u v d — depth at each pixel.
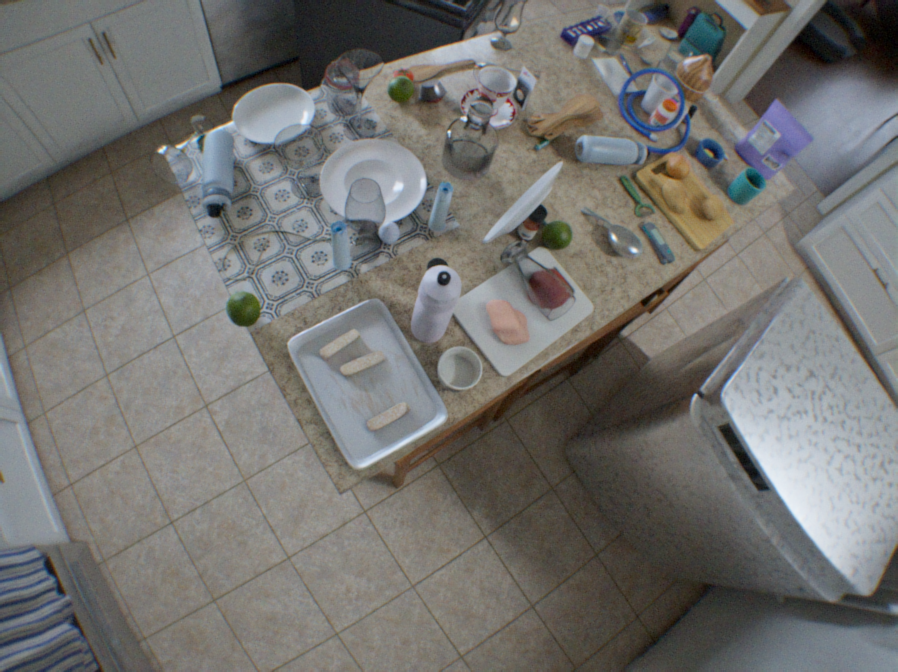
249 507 1.682
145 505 1.613
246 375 1.843
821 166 2.910
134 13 1.550
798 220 2.648
